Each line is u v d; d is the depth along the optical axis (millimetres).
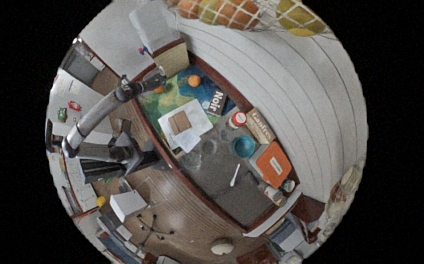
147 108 539
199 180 486
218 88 565
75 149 108
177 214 1219
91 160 257
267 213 436
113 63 304
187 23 297
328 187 149
